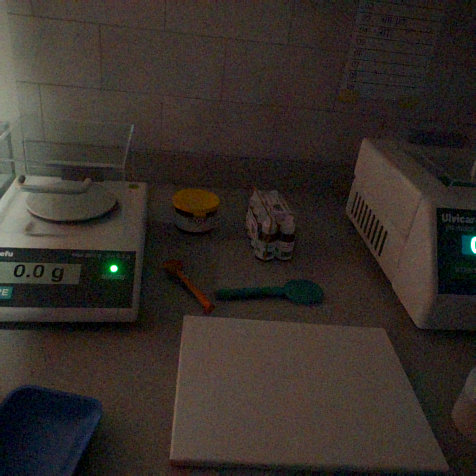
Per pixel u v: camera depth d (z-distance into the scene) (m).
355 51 0.762
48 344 0.470
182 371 0.447
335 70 0.776
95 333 0.492
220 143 0.823
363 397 0.445
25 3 0.685
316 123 0.820
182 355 0.465
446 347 0.539
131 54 0.734
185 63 0.749
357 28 0.743
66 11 0.695
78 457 0.348
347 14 0.732
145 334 0.499
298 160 0.854
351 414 0.426
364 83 0.790
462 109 0.831
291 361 0.476
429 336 0.553
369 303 0.597
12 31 0.703
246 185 0.863
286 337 0.507
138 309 0.534
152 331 0.505
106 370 0.450
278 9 0.720
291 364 0.472
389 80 0.791
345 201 0.872
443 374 0.499
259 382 0.446
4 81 0.745
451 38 0.766
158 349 0.482
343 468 0.380
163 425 0.404
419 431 0.418
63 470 0.352
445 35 0.762
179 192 0.707
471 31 0.763
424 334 0.555
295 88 0.785
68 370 0.444
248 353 0.479
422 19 0.745
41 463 0.360
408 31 0.753
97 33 0.715
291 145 0.837
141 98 0.771
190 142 0.818
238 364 0.464
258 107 0.796
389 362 0.492
